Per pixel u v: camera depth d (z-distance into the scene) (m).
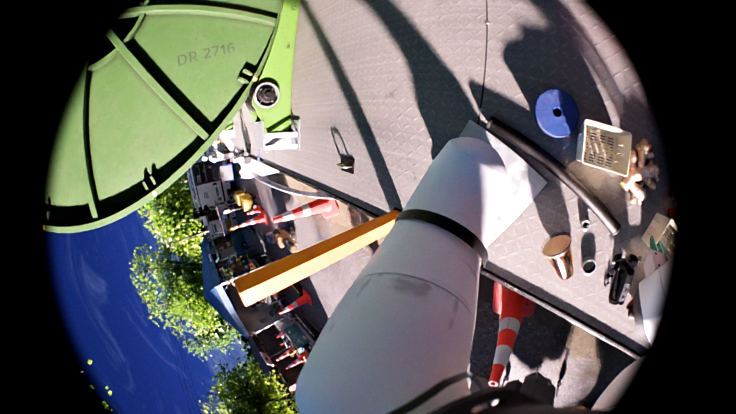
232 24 0.609
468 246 0.152
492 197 0.191
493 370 0.754
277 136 1.065
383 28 0.520
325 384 0.072
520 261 0.474
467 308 0.109
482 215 0.182
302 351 4.869
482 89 0.409
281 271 0.425
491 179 0.188
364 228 0.631
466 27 0.345
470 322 0.104
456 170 0.198
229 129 2.362
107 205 0.495
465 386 0.068
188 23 0.429
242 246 10.053
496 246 0.526
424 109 0.560
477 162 0.189
